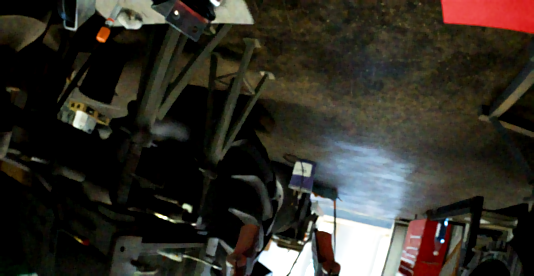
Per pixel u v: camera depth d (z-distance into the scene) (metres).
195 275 1.280
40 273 0.881
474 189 2.558
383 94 1.472
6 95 1.513
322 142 2.713
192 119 2.140
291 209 4.085
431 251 4.419
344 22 1.038
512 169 1.649
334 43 1.198
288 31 1.223
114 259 0.718
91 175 1.171
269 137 3.125
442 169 2.310
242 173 1.927
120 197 0.855
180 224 1.336
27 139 0.970
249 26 1.270
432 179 2.736
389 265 8.285
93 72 1.820
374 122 1.874
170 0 0.309
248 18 0.386
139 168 2.034
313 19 1.087
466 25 0.745
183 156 2.350
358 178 3.826
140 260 1.379
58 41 1.986
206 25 0.360
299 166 3.658
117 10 0.384
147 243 0.893
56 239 0.894
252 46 1.381
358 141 2.359
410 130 1.783
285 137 2.935
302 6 1.029
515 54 0.703
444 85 1.149
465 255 1.039
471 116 1.280
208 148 1.447
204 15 0.326
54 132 1.129
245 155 2.031
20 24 0.359
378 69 1.265
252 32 1.313
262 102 2.182
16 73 1.461
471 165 1.944
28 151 0.845
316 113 2.065
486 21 0.250
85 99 4.263
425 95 1.306
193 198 2.269
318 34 1.175
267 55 1.487
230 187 1.929
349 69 1.361
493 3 0.217
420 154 2.148
